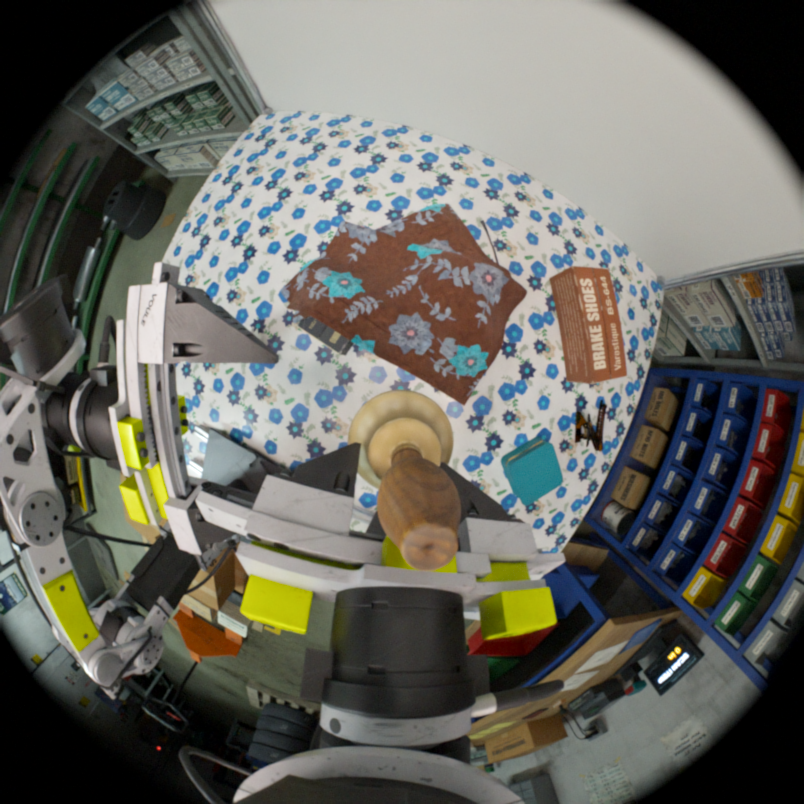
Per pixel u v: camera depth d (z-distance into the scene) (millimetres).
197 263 430
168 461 128
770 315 262
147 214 938
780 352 292
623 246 437
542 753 476
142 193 820
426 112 335
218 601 818
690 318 693
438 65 199
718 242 204
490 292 404
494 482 505
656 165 187
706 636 310
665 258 372
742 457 535
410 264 425
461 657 69
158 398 116
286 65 204
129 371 97
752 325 363
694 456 816
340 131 392
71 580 58
